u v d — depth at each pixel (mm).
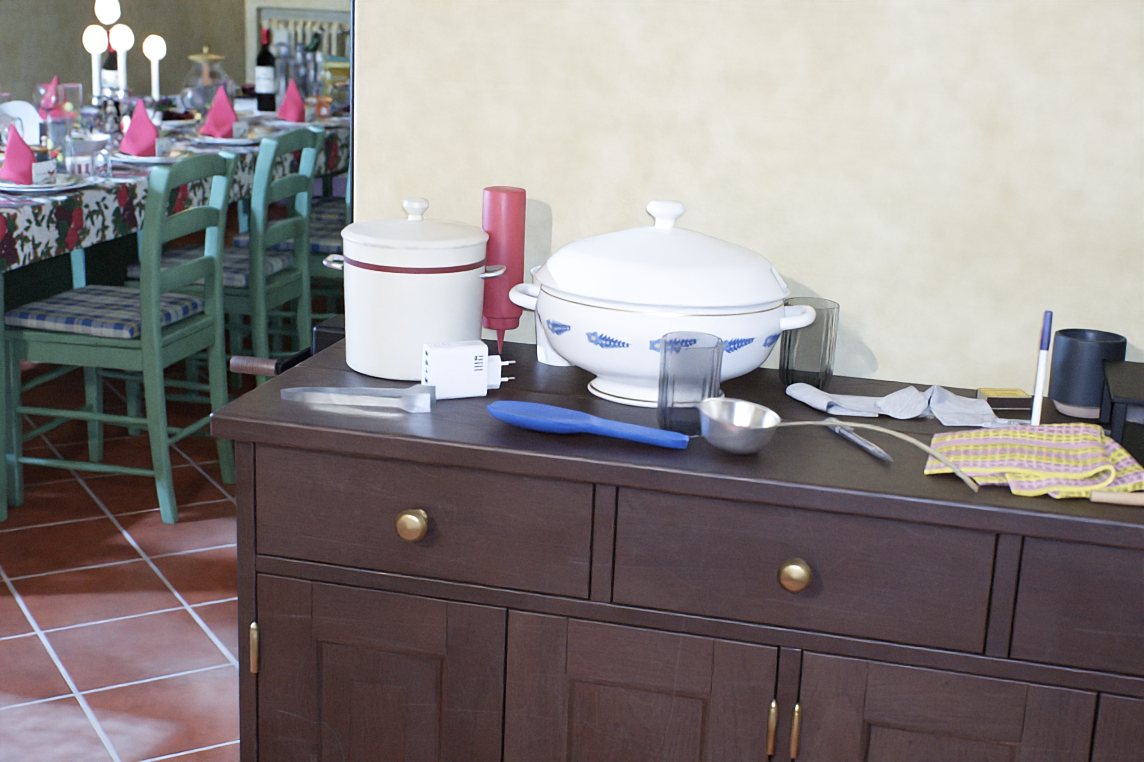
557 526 1636
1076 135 1821
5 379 3846
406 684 1728
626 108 1942
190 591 3475
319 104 5767
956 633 1558
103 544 3720
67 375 5116
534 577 1656
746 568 1596
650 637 1640
